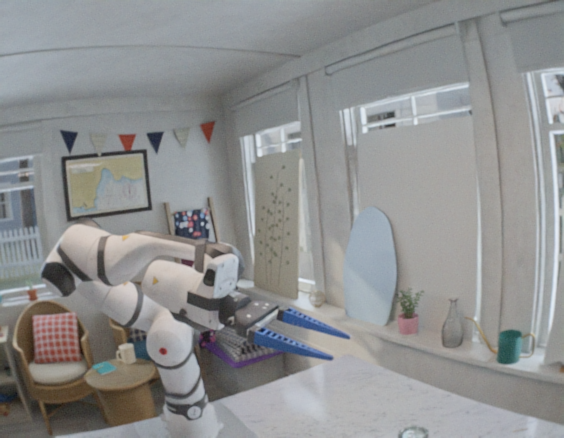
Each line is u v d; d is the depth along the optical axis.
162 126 3.095
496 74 1.423
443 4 1.523
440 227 1.813
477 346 1.602
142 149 2.994
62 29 1.418
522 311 1.437
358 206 2.285
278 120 2.685
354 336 2.167
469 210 1.674
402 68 1.791
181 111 3.177
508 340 1.362
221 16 1.654
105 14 1.396
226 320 0.666
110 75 2.270
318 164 2.463
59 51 1.639
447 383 1.653
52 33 1.424
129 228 2.976
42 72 1.889
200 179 3.290
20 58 1.578
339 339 2.278
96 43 1.694
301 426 1.104
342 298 2.433
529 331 1.407
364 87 2.014
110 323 2.605
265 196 2.999
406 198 1.975
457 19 1.485
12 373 2.230
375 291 2.098
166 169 3.128
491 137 1.487
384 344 1.980
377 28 1.874
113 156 2.877
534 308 1.392
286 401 1.265
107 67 2.102
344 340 2.242
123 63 2.092
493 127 1.471
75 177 2.721
